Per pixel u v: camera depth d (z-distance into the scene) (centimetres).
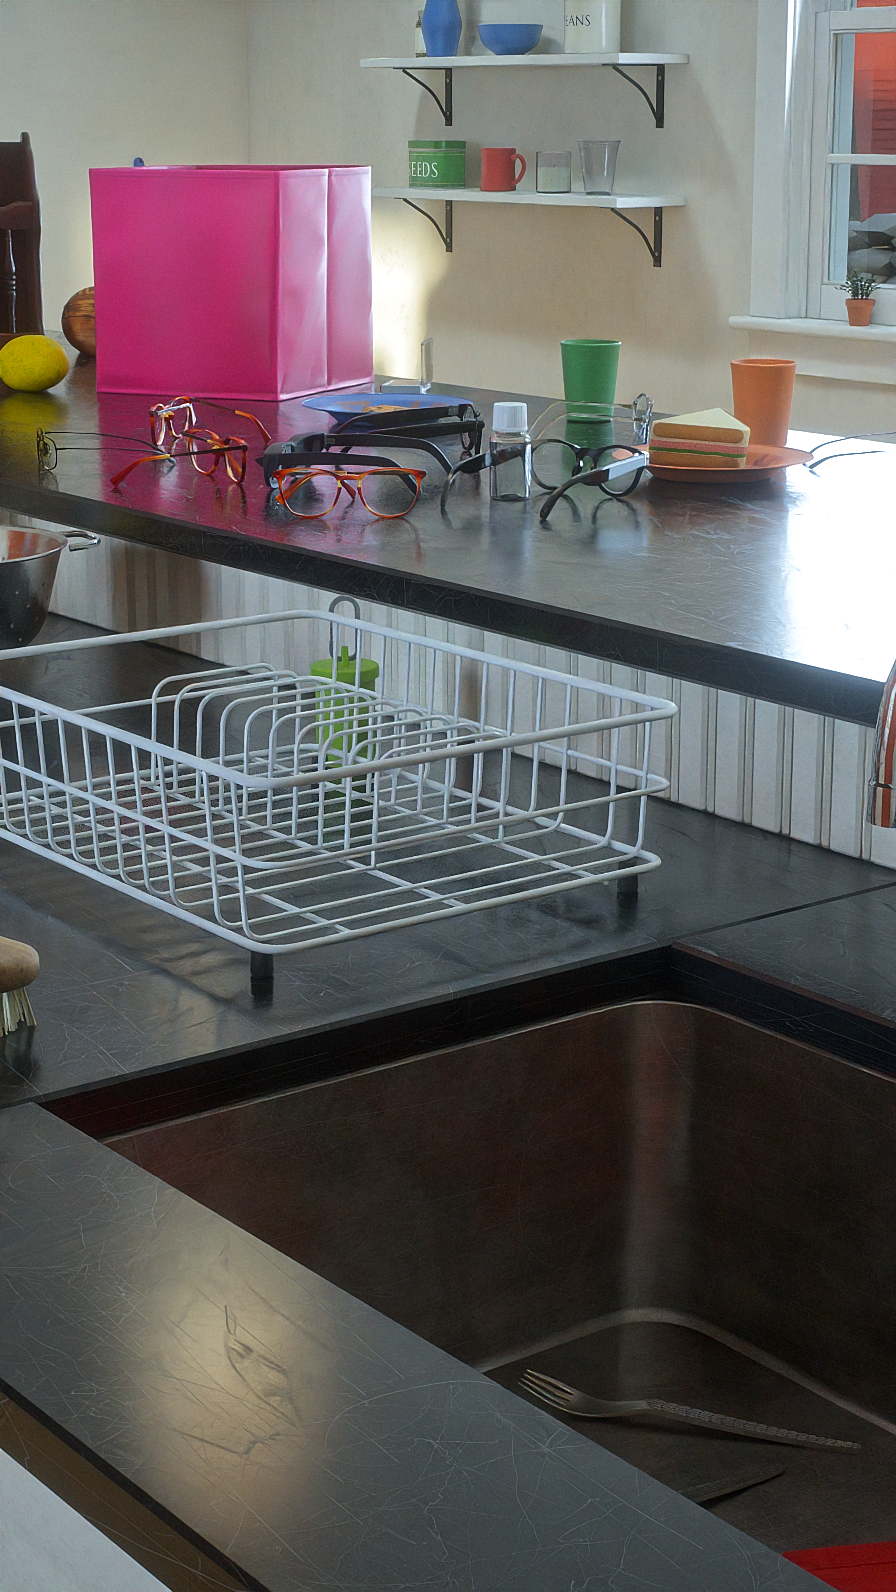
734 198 565.2
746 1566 91.3
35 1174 124.8
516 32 593.6
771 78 548.5
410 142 629.5
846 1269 150.4
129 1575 103.0
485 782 196.6
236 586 233.1
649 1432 148.1
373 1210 149.1
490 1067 152.7
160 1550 95.4
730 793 185.1
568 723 174.2
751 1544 92.7
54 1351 107.2
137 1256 116.0
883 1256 147.9
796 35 543.6
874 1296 148.8
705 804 187.9
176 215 328.0
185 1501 95.7
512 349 633.5
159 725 214.7
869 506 242.6
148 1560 96.3
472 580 205.5
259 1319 109.9
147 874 160.1
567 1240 158.5
